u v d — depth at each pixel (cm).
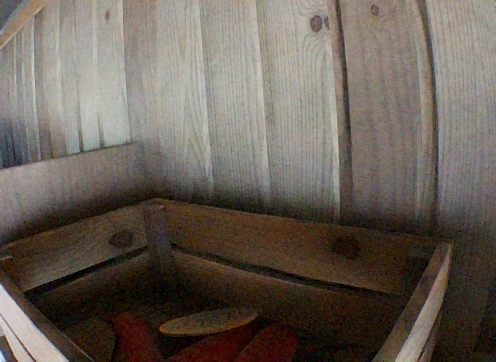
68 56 64.5
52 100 72.3
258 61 38.8
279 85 37.4
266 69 38.7
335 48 33.3
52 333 17.3
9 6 70.9
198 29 43.0
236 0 38.1
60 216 43.3
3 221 36.9
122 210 43.1
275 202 41.8
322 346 32.9
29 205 39.7
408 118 29.8
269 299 38.1
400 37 28.4
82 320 38.8
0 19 78.1
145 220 45.2
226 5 39.1
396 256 28.3
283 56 36.3
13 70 89.0
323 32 32.9
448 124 27.6
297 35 34.7
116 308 42.5
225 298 42.4
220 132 43.7
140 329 31.3
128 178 51.4
